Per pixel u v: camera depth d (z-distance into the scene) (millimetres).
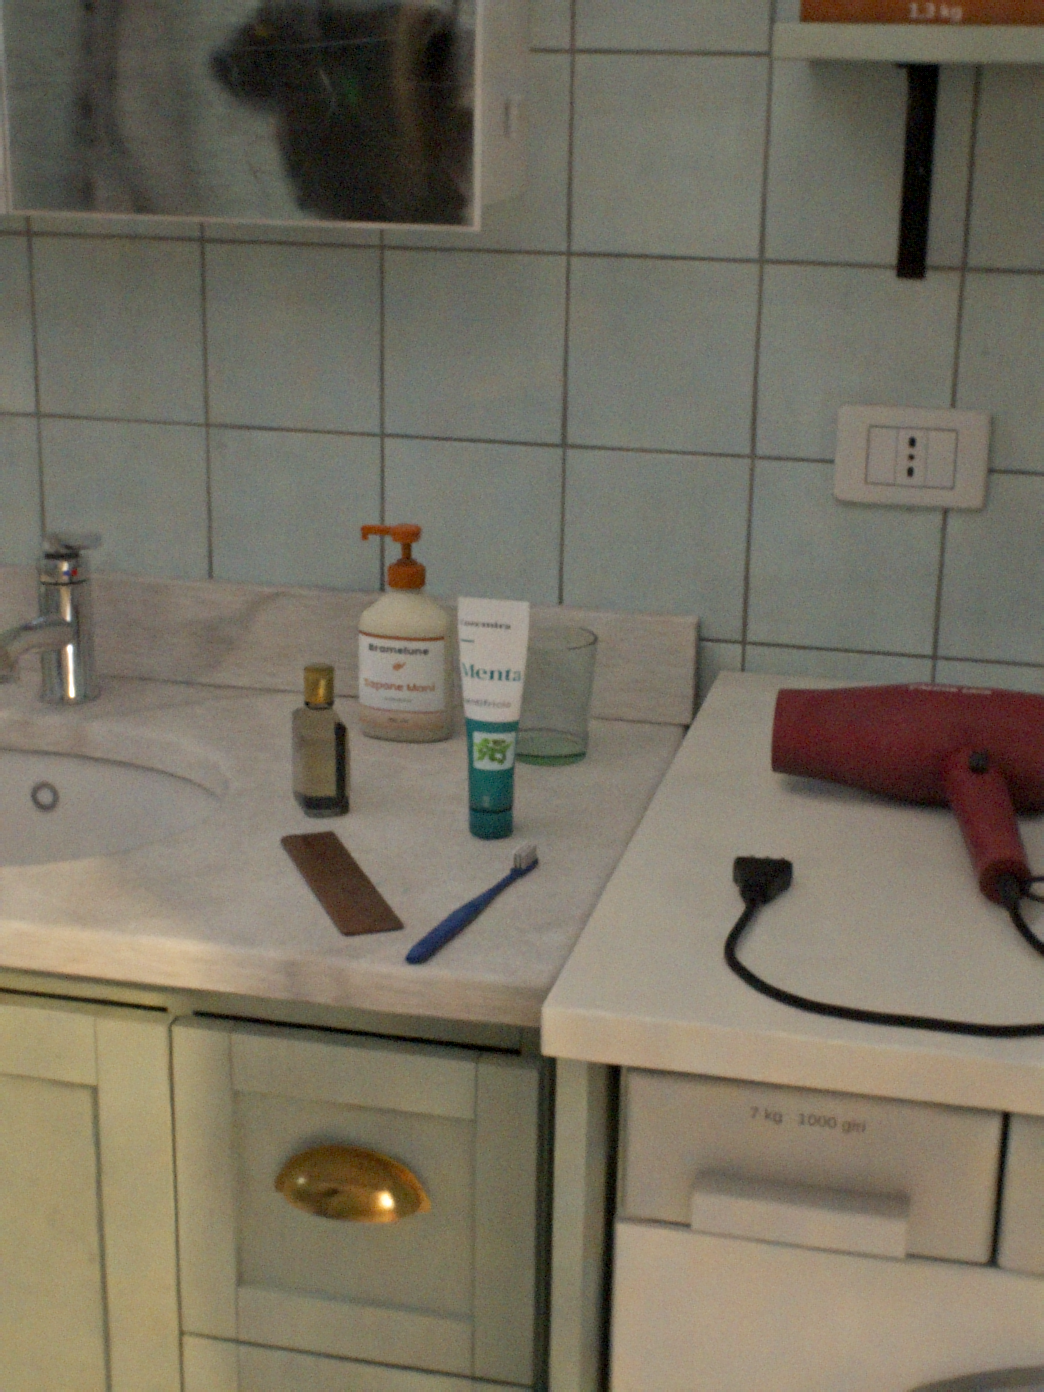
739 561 1749
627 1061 1160
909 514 1707
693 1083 1238
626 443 1743
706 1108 1240
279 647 1841
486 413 1763
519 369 1746
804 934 1259
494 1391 1407
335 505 1816
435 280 1742
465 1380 1411
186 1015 1400
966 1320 1244
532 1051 1354
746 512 1737
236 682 1859
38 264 1816
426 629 1697
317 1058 1368
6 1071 1425
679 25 1643
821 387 1695
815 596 1743
